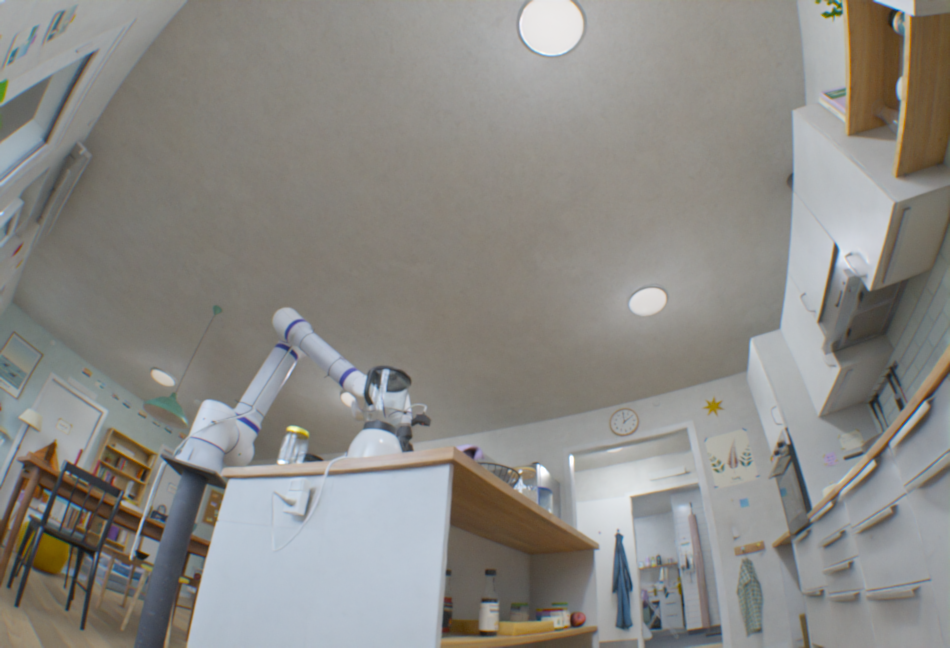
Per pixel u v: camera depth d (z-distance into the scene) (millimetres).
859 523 1075
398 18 1587
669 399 3818
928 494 639
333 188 2301
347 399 4071
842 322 1458
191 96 1811
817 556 1554
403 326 3235
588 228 2447
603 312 3010
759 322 3017
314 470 977
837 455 1760
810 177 1416
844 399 1799
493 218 2432
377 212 2427
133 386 4614
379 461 903
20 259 2505
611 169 2134
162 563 995
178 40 1562
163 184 2242
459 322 3167
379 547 776
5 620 649
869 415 1764
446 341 3355
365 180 2259
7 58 571
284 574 824
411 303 3029
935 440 621
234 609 806
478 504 1092
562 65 1730
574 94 1835
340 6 1533
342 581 754
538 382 3768
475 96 1875
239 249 2676
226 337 3506
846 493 1151
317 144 2082
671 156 2035
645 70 1702
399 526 791
